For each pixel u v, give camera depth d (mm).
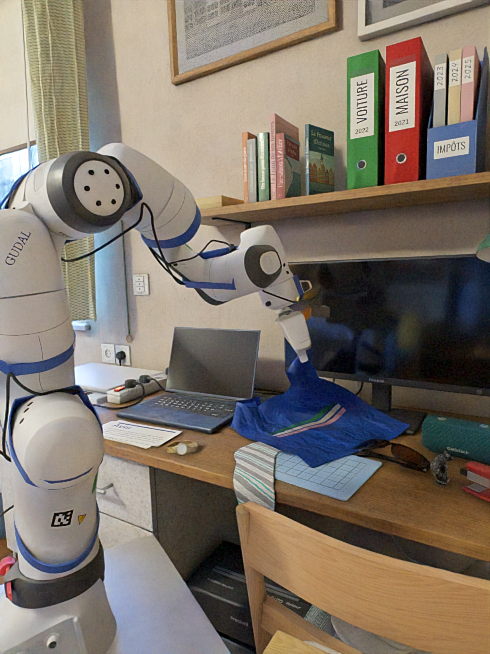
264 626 645
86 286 1709
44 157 1715
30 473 498
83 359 1991
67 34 1589
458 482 783
